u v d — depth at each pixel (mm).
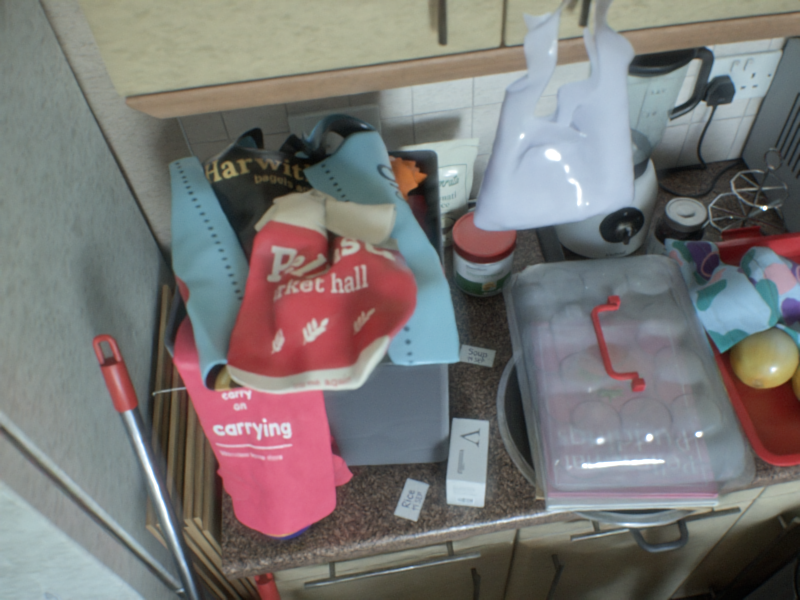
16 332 694
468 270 1130
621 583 1398
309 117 1104
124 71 681
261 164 840
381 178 819
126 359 986
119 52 665
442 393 841
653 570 1358
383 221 761
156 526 937
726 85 1157
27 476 672
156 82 697
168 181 1181
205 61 685
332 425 896
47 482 710
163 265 1236
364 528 943
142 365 1047
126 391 792
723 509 1053
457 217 1184
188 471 960
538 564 1213
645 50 782
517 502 955
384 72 733
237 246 802
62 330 799
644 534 1172
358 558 1047
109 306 953
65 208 859
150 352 1093
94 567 801
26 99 793
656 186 1140
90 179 957
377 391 831
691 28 749
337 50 698
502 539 1084
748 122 1273
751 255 943
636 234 1165
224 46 676
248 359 707
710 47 1132
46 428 726
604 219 1124
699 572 1439
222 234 804
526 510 948
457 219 1189
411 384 819
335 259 717
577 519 1064
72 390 801
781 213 1167
